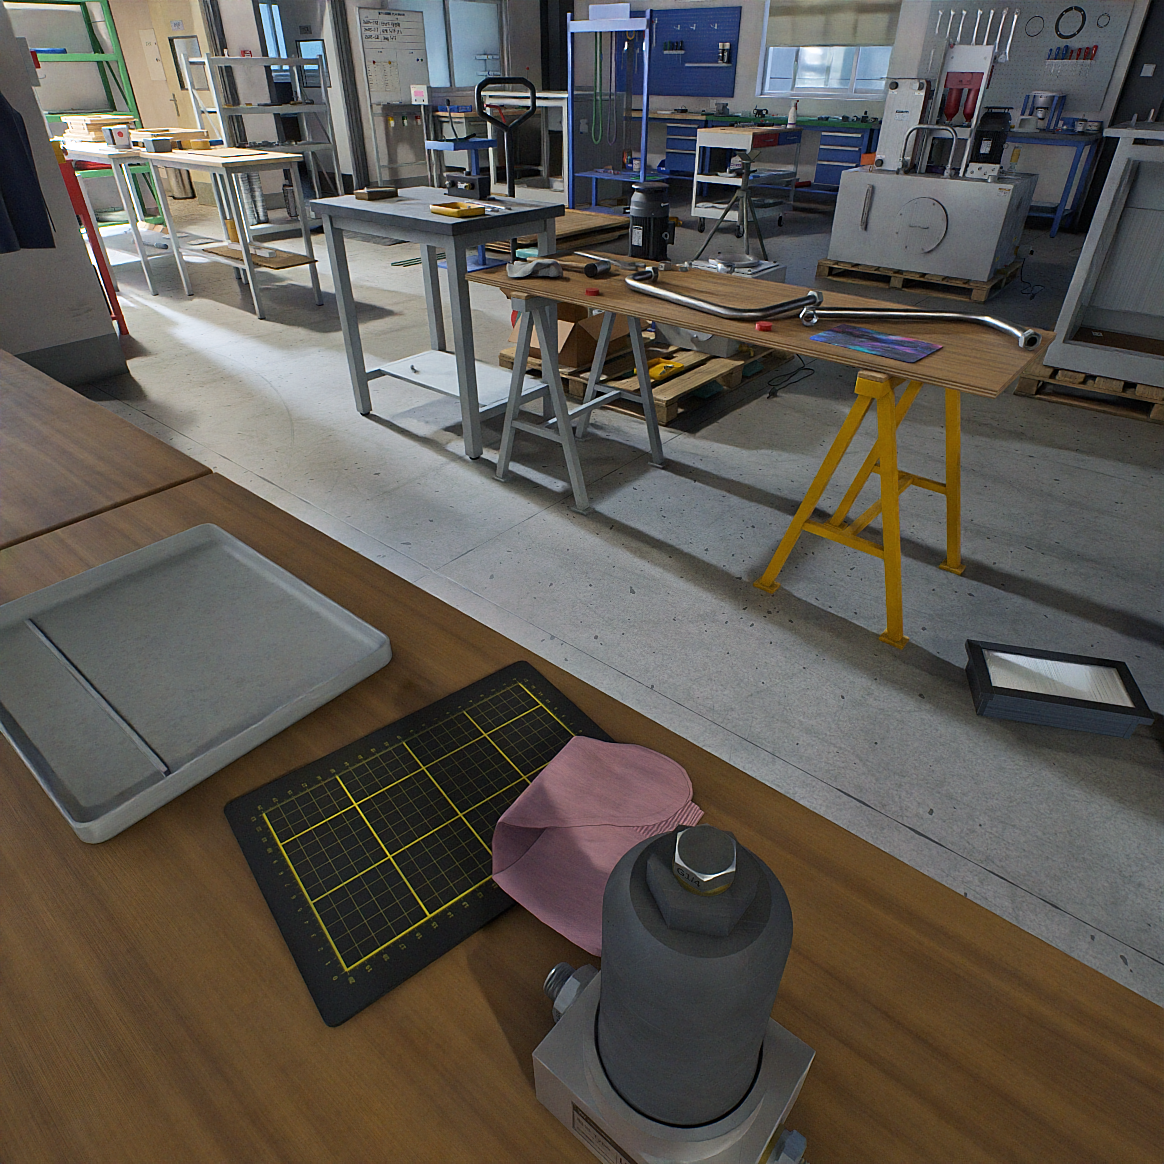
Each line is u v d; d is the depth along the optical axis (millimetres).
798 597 2134
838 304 2059
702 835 242
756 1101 288
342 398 3400
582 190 7625
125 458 918
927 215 4918
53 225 3098
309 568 718
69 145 4970
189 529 734
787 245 6488
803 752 1648
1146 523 2500
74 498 832
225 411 3268
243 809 480
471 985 391
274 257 4471
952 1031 373
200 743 525
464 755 519
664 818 468
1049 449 2990
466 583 2182
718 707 1763
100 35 6351
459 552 2321
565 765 489
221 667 592
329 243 2837
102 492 844
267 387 3516
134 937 411
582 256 2567
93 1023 373
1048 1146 331
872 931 417
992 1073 357
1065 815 1508
